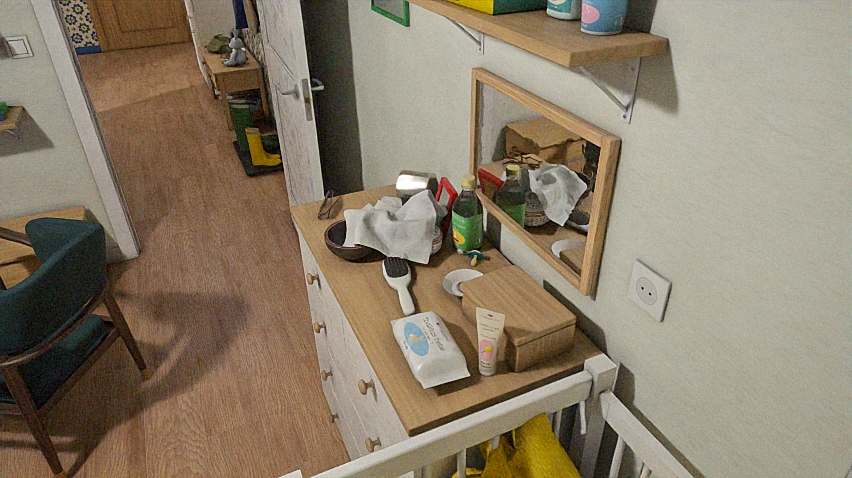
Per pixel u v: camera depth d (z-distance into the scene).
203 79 5.692
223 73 4.294
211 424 2.090
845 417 0.742
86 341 1.963
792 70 0.698
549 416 1.213
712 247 0.873
